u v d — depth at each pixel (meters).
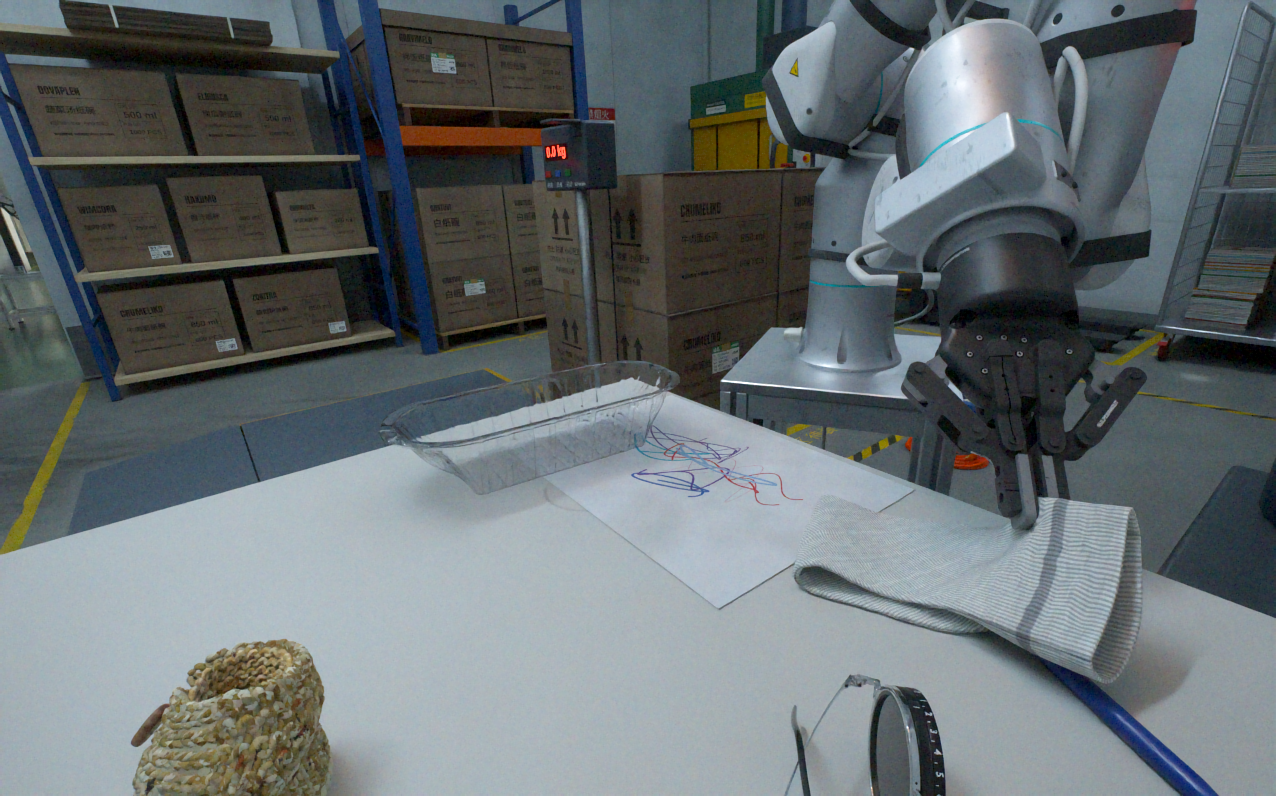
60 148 2.968
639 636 0.319
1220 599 0.327
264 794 0.203
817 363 0.861
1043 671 0.285
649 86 5.747
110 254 3.233
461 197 3.888
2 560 0.415
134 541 0.431
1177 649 0.295
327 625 0.338
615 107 5.578
